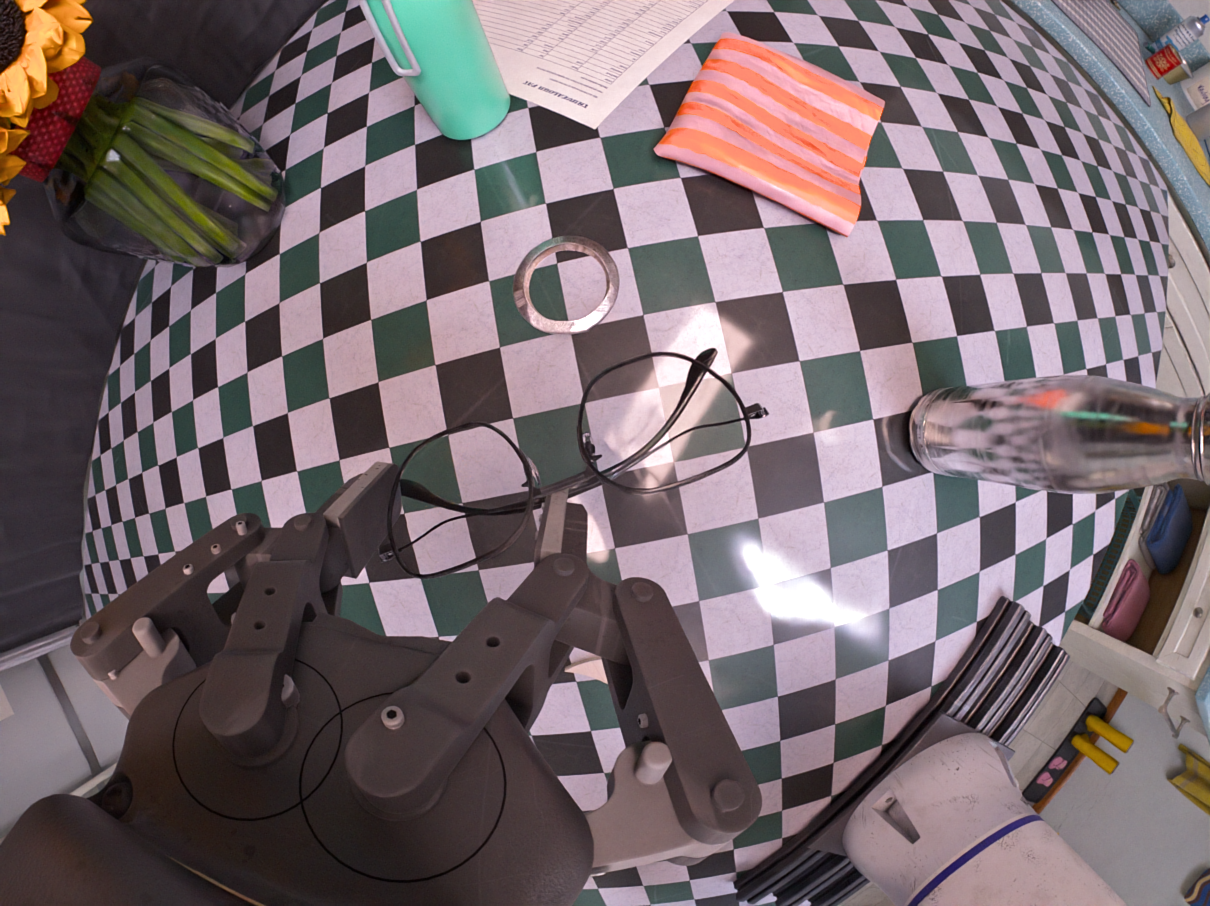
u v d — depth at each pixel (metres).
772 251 0.290
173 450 0.327
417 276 0.304
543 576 0.090
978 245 0.278
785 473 0.298
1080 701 1.120
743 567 0.302
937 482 0.291
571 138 0.293
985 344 0.283
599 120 0.291
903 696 0.300
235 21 0.217
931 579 0.295
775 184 0.265
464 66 0.211
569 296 0.299
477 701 0.054
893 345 0.289
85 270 0.240
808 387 0.294
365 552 0.109
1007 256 0.276
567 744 0.316
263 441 0.318
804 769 0.308
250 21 0.233
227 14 0.201
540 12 0.286
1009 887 0.107
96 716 0.475
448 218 0.301
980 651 0.281
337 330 0.309
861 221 0.285
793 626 0.302
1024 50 0.249
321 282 0.308
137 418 0.330
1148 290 0.258
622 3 0.282
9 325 0.155
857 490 0.295
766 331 0.294
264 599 0.059
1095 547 0.281
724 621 0.305
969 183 0.274
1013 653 0.282
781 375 0.295
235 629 0.050
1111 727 0.912
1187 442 0.069
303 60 0.299
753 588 0.303
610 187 0.294
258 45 0.271
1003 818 0.163
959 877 0.143
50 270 0.188
